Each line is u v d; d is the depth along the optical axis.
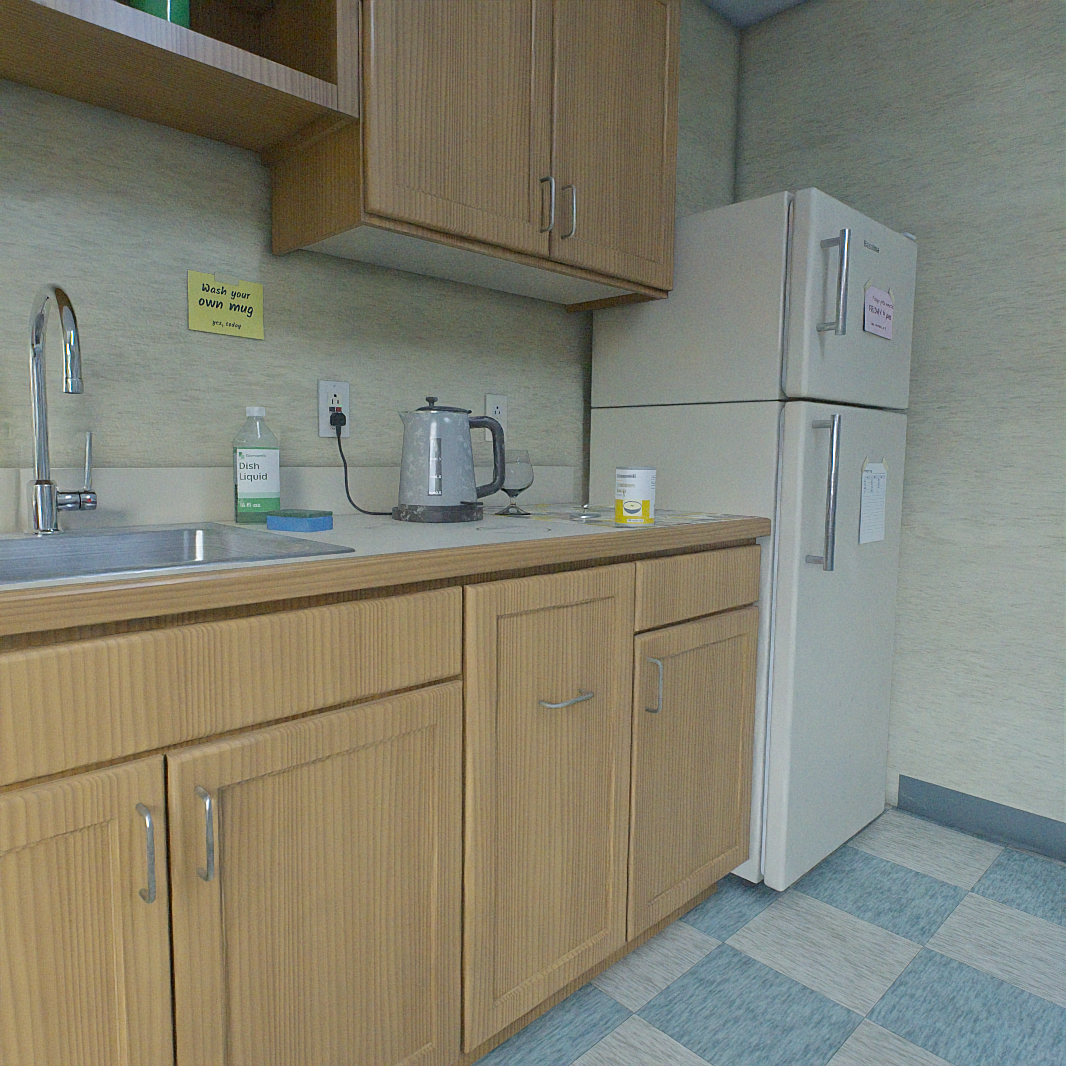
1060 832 2.016
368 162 1.247
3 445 1.211
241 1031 0.931
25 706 0.741
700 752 1.605
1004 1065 1.333
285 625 0.923
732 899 1.821
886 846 2.078
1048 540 2.000
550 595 1.240
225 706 0.879
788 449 1.700
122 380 1.323
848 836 2.019
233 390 1.458
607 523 1.488
